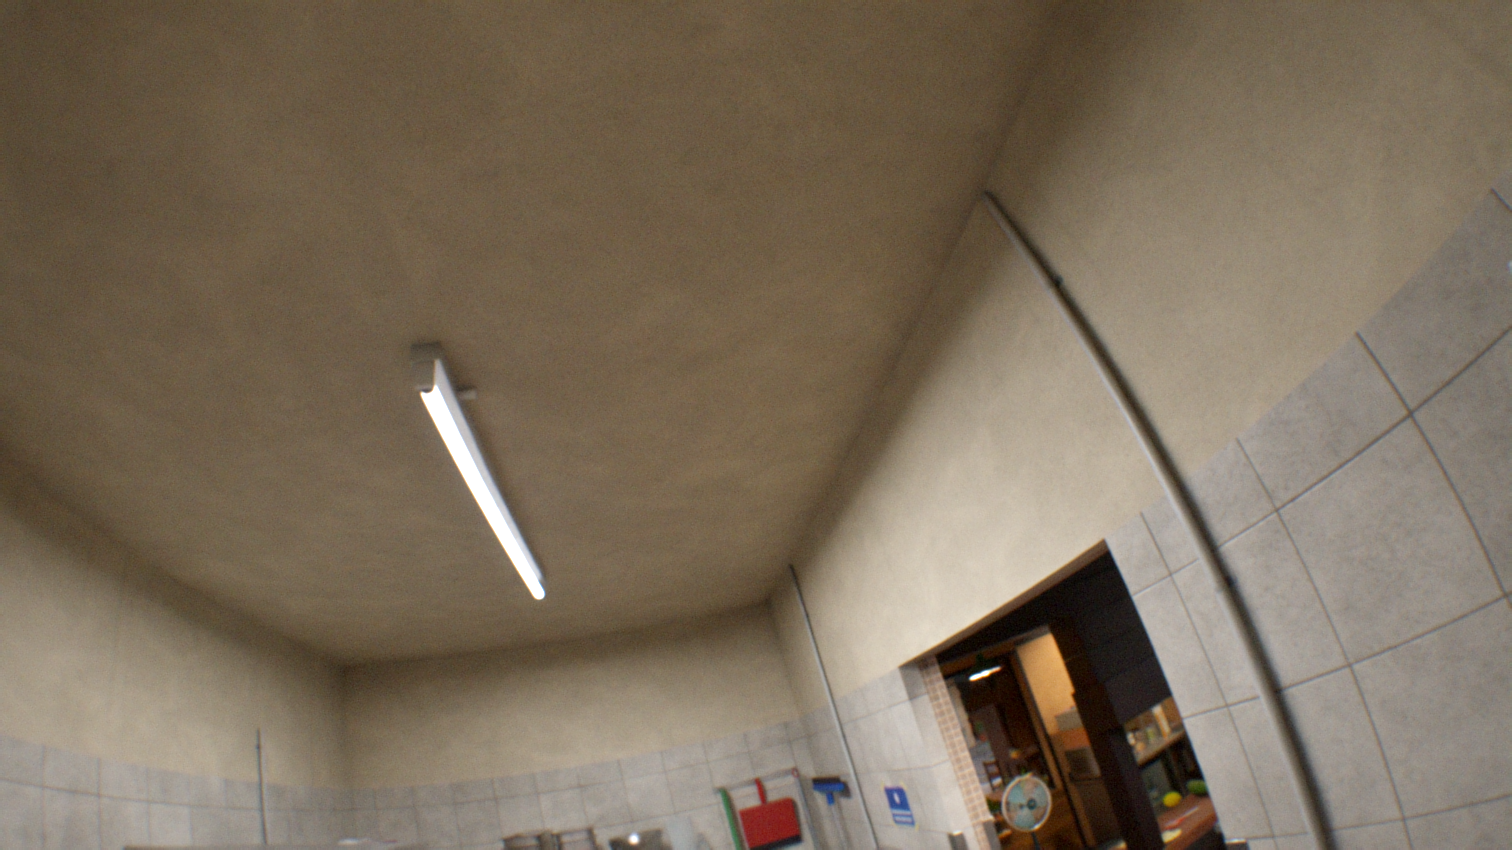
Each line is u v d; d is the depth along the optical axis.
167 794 1.004
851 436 1.679
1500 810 0.241
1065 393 0.894
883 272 1.136
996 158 0.955
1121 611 2.378
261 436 0.996
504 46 0.603
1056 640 2.439
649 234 0.914
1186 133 0.597
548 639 2.650
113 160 0.479
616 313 1.038
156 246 0.602
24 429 0.701
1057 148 0.818
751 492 1.811
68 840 0.599
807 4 0.662
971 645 2.183
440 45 0.573
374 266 0.793
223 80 0.487
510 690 2.551
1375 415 0.426
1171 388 0.692
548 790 2.326
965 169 0.962
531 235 0.847
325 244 0.729
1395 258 0.384
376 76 0.572
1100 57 0.693
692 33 0.661
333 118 0.591
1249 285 0.558
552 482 1.456
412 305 0.879
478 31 0.577
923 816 1.516
